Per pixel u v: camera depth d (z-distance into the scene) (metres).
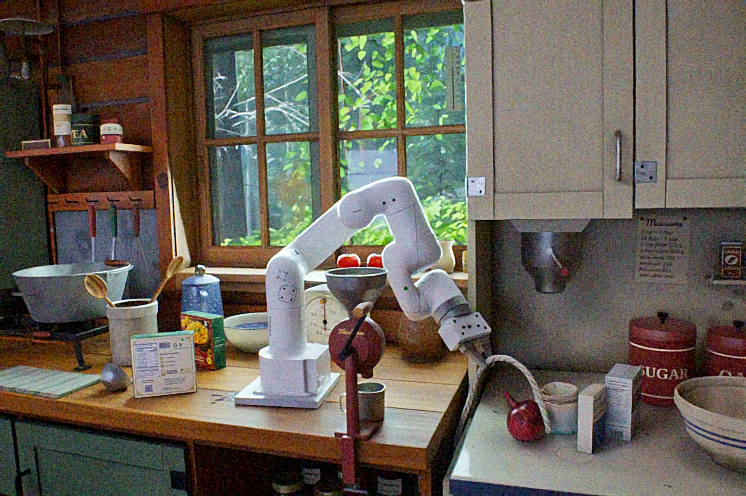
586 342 1.437
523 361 1.492
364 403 1.036
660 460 0.944
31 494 1.282
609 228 1.393
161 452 1.143
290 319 1.165
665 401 1.175
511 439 1.052
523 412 1.019
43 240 1.965
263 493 1.410
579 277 1.427
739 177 1.032
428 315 1.175
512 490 0.891
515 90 1.144
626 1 1.057
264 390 1.168
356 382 0.969
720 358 1.165
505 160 1.164
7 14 1.963
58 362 1.468
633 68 1.082
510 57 1.141
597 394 0.984
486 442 1.043
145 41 1.788
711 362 1.189
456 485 0.920
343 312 1.443
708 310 1.339
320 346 1.236
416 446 0.936
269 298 1.170
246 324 1.617
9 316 1.672
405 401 1.143
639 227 1.370
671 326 1.193
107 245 1.898
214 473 1.207
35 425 1.253
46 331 1.433
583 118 1.109
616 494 0.846
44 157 1.828
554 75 1.118
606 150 1.096
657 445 1.000
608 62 1.079
